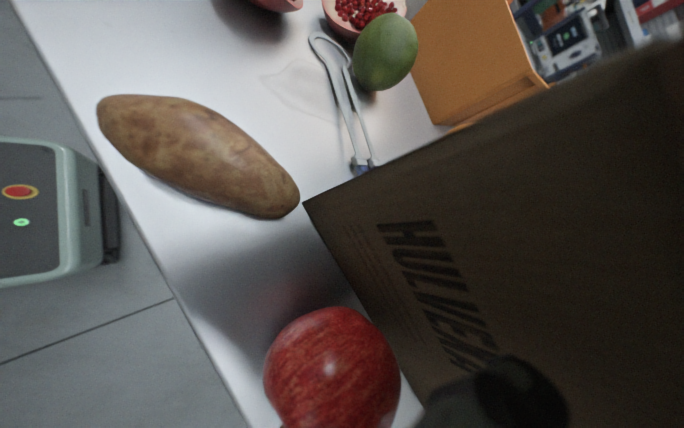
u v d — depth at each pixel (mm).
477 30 231
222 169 84
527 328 61
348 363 81
